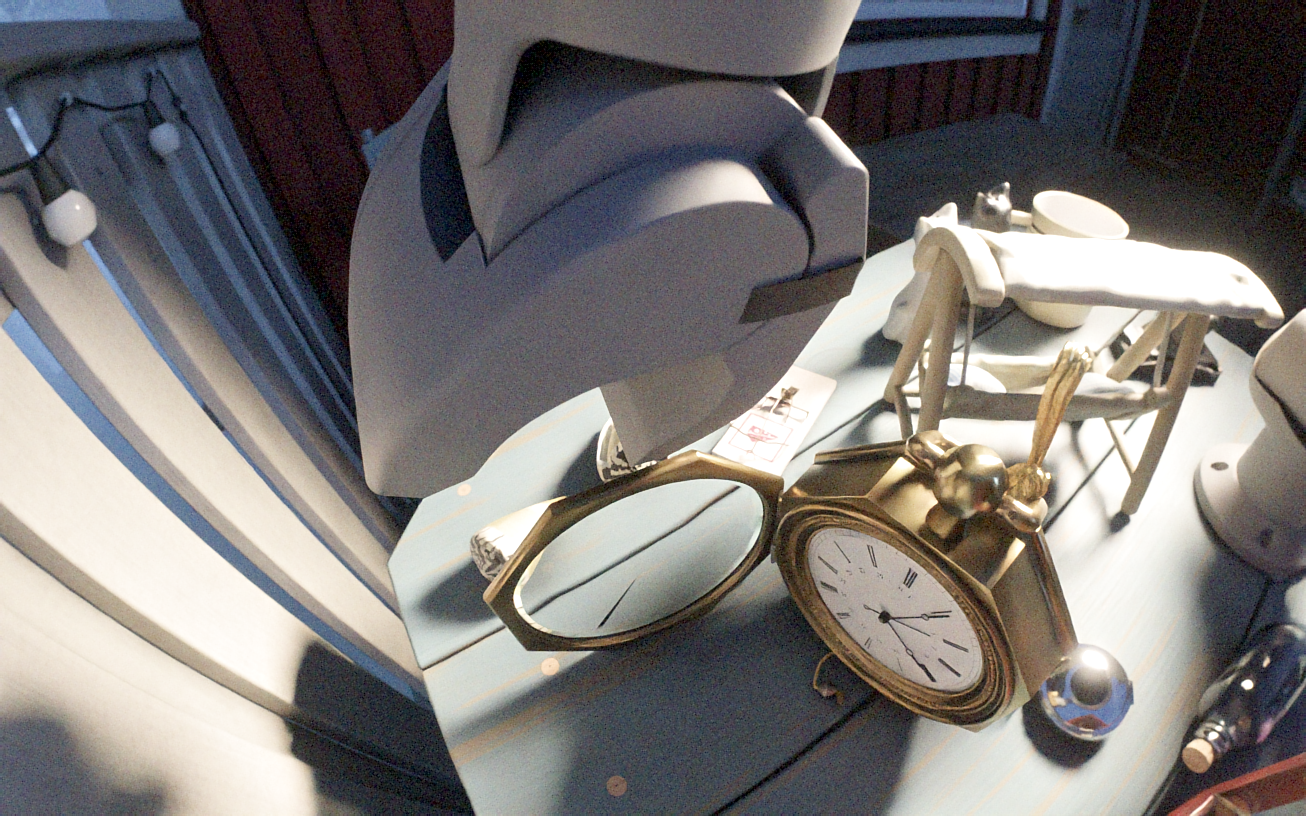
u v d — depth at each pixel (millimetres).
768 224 80
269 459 520
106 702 173
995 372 317
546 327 83
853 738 221
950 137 1443
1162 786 172
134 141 394
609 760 229
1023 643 146
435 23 851
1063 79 1945
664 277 83
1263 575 222
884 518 168
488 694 256
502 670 265
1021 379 315
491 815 213
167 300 399
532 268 77
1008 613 144
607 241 72
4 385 177
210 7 633
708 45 59
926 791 198
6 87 214
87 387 265
